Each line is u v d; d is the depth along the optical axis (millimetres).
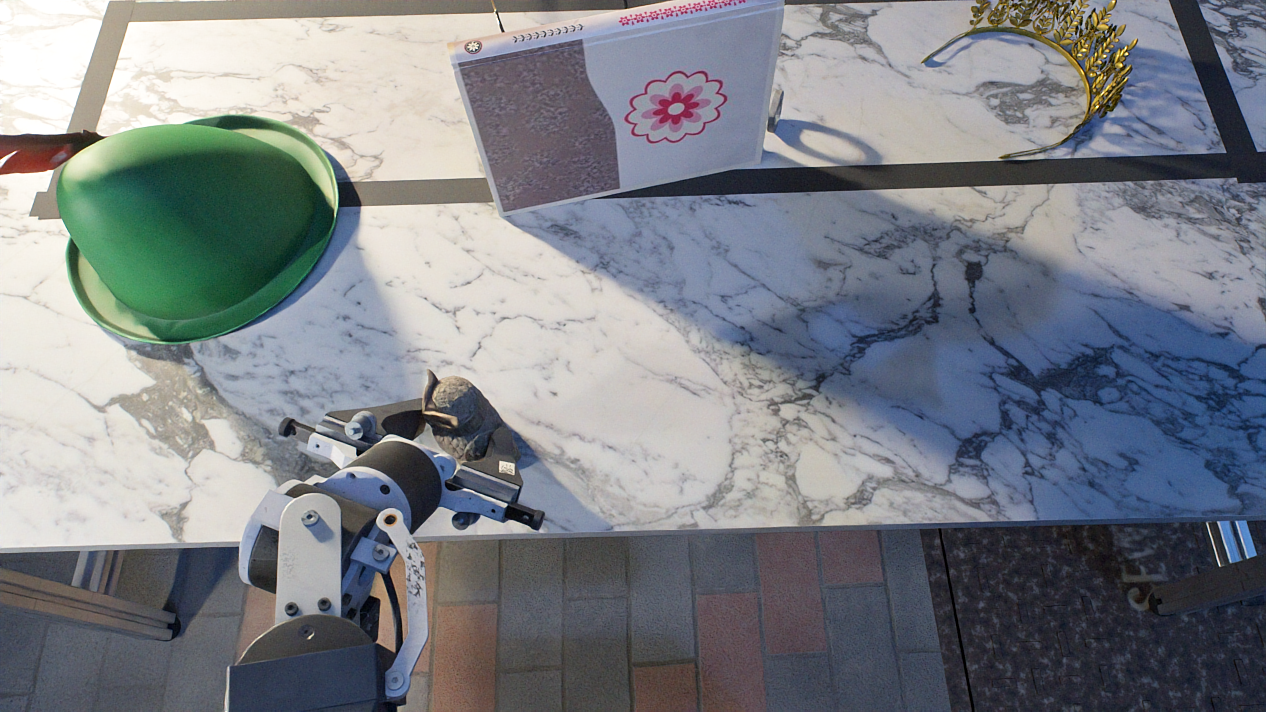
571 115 689
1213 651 1281
